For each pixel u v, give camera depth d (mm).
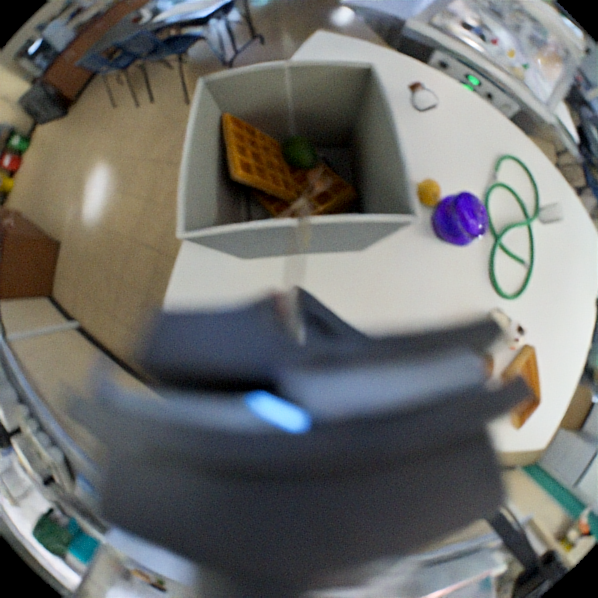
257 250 386
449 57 432
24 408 398
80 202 1300
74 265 1325
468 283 490
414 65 457
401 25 400
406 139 477
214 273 505
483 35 322
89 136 1269
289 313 92
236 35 1189
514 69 312
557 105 244
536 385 461
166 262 1298
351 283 498
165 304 512
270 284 503
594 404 1156
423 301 496
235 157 303
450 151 474
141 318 1320
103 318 1332
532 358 457
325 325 80
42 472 910
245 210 493
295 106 322
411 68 459
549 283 478
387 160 266
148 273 1305
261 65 213
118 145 1269
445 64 471
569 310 477
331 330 78
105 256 1311
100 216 1299
